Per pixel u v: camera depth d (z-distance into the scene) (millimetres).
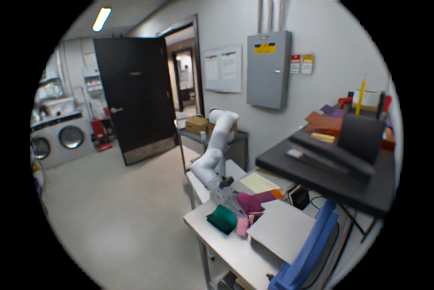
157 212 1900
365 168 226
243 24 1472
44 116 2745
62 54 3029
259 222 639
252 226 624
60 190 2254
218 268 1296
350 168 237
